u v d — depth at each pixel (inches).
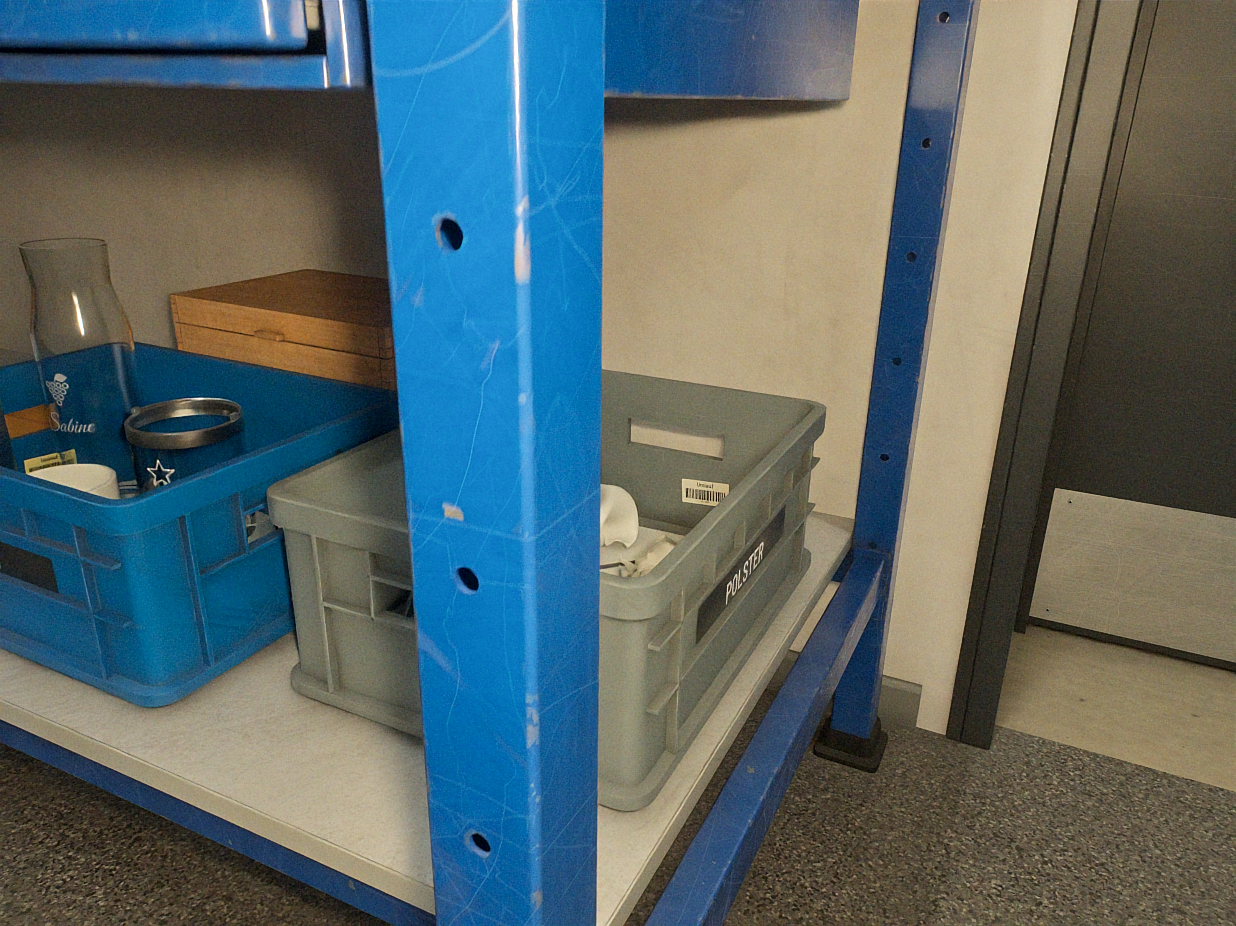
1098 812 39.56
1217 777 41.80
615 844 22.49
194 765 24.94
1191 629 49.42
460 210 9.22
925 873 36.23
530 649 10.78
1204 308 44.50
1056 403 36.88
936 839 37.90
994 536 39.69
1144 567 49.44
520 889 12.21
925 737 43.94
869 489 37.80
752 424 34.70
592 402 10.96
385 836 22.64
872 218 38.00
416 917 22.41
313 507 24.37
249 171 52.10
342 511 24.11
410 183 9.39
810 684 30.07
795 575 33.59
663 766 23.85
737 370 42.82
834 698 41.78
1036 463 37.95
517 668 10.93
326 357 36.64
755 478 26.67
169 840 37.26
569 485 10.81
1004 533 39.45
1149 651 51.27
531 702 11.05
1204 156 42.61
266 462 28.11
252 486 28.21
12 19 10.93
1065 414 47.89
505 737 11.40
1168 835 38.42
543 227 9.29
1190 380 45.72
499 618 10.80
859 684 40.95
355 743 25.84
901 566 42.35
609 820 23.23
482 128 8.82
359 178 48.88
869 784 40.85
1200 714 46.07
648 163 41.51
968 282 37.16
